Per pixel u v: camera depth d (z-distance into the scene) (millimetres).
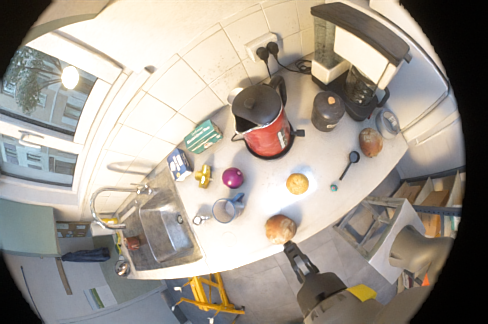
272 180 452
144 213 779
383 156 272
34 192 254
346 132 353
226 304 1165
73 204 539
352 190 324
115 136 415
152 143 561
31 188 233
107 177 562
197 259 522
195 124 598
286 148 433
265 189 458
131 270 768
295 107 448
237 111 297
